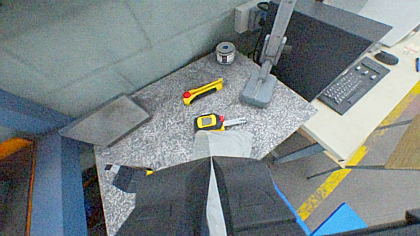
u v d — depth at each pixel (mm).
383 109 517
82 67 363
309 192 1004
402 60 637
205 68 485
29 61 294
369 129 483
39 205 269
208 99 412
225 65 484
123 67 428
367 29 272
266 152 316
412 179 979
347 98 544
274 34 259
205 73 472
